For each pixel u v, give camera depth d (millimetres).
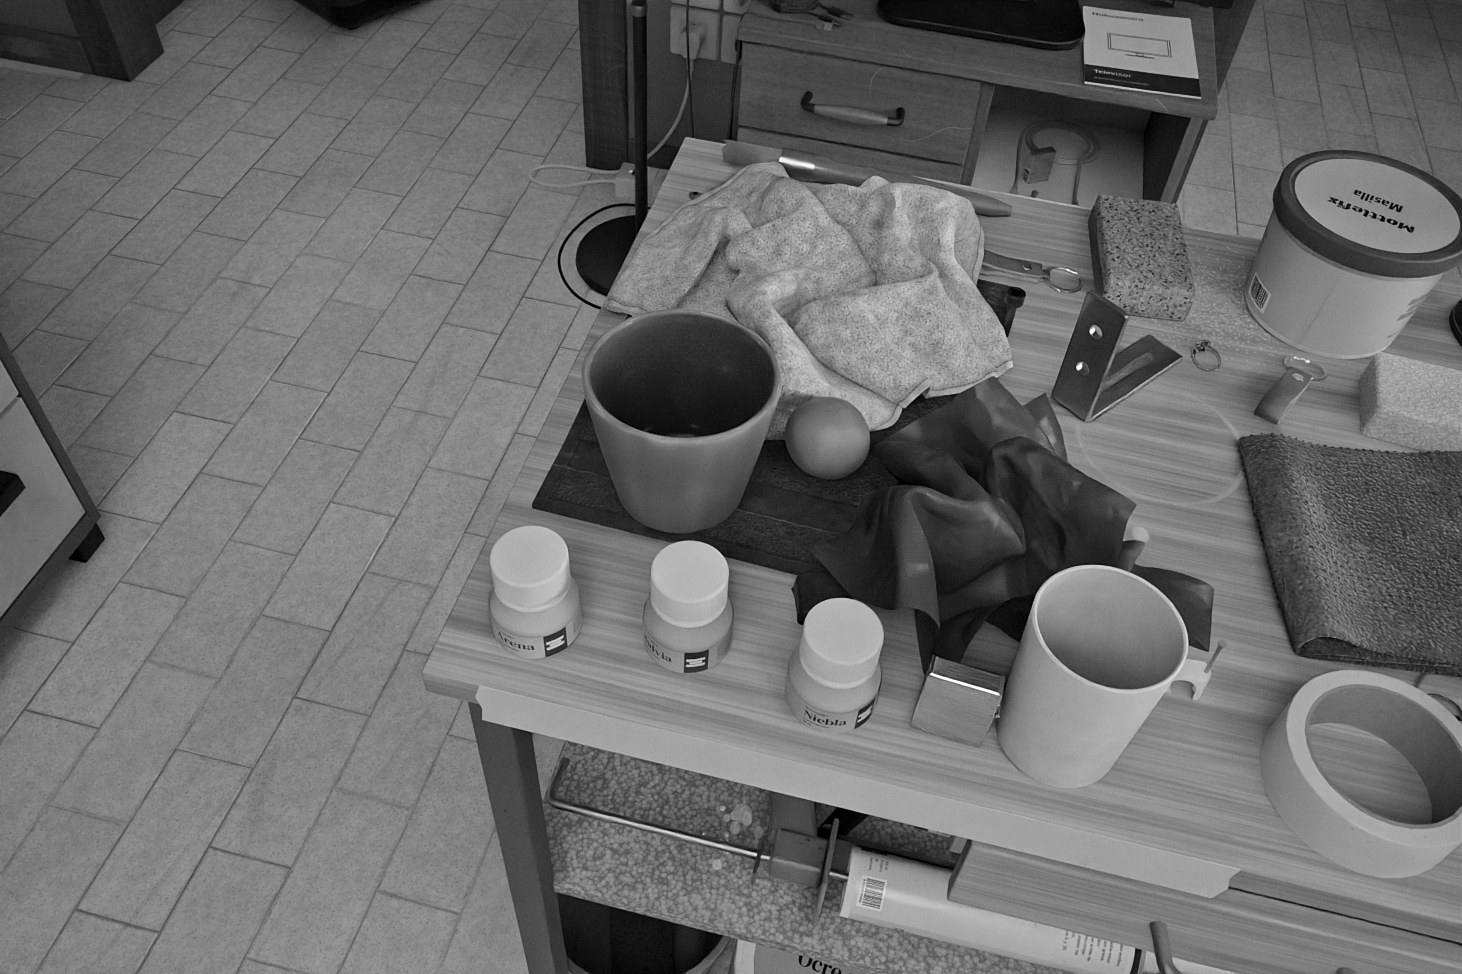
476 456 1740
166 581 1564
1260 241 928
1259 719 638
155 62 2404
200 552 1598
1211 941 647
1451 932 577
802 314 785
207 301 1933
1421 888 580
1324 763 623
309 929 1275
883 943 868
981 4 1627
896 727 623
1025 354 825
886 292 766
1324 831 577
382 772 1400
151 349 1852
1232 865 582
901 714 629
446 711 1459
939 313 769
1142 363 825
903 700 634
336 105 2335
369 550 1616
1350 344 825
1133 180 1812
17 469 1398
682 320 683
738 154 949
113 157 2181
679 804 932
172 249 2016
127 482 1672
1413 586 692
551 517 705
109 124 2250
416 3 2619
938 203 810
